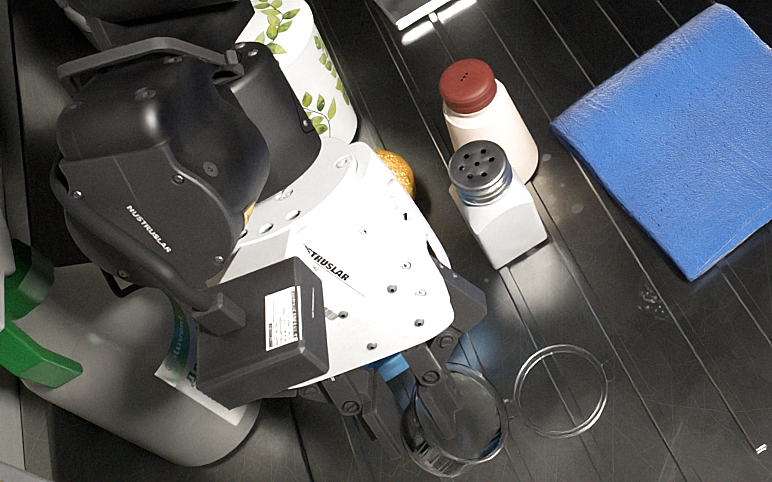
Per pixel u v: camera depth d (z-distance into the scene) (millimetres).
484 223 583
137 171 296
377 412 456
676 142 657
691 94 679
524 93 726
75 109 295
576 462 545
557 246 634
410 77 754
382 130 728
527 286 622
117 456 560
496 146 578
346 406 452
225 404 325
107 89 303
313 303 337
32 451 499
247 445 583
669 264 614
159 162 294
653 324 590
